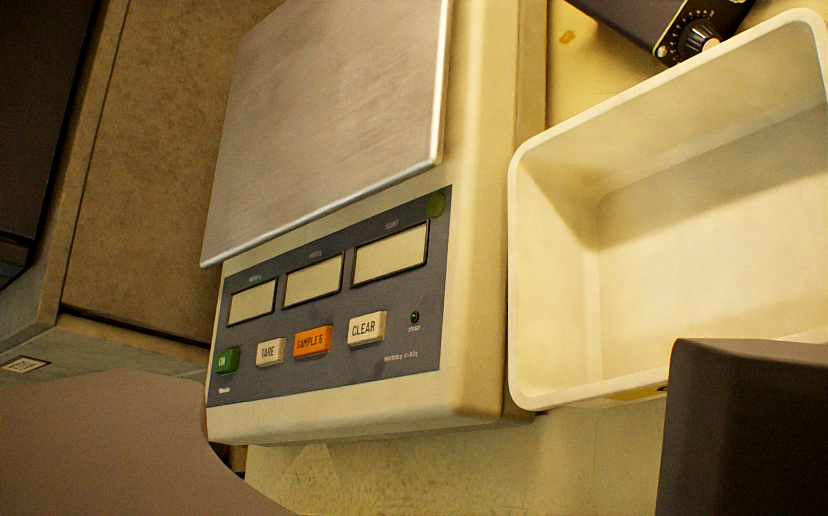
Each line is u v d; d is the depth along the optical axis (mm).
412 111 465
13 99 693
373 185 477
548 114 517
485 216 448
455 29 492
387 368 456
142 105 742
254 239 577
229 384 595
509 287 422
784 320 355
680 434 104
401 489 531
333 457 598
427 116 453
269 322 572
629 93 392
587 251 454
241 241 591
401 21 501
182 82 772
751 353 83
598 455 420
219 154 666
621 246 440
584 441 430
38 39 716
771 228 372
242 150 633
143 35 756
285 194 557
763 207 378
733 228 388
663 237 420
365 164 489
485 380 425
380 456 557
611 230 448
